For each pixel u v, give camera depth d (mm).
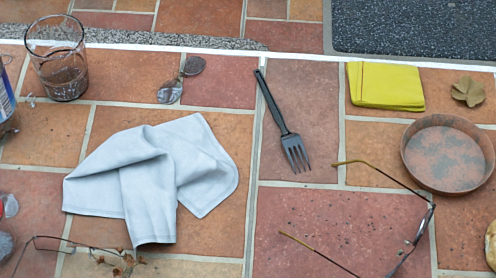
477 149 1058
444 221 998
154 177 1008
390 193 1022
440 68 1144
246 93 1112
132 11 2062
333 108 1099
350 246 977
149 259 964
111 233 983
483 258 968
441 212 1006
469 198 1018
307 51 1987
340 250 974
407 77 1113
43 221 991
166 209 979
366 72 1116
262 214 1002
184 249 972
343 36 2008
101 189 1014
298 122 1085
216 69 1137
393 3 2079
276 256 968
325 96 1111
